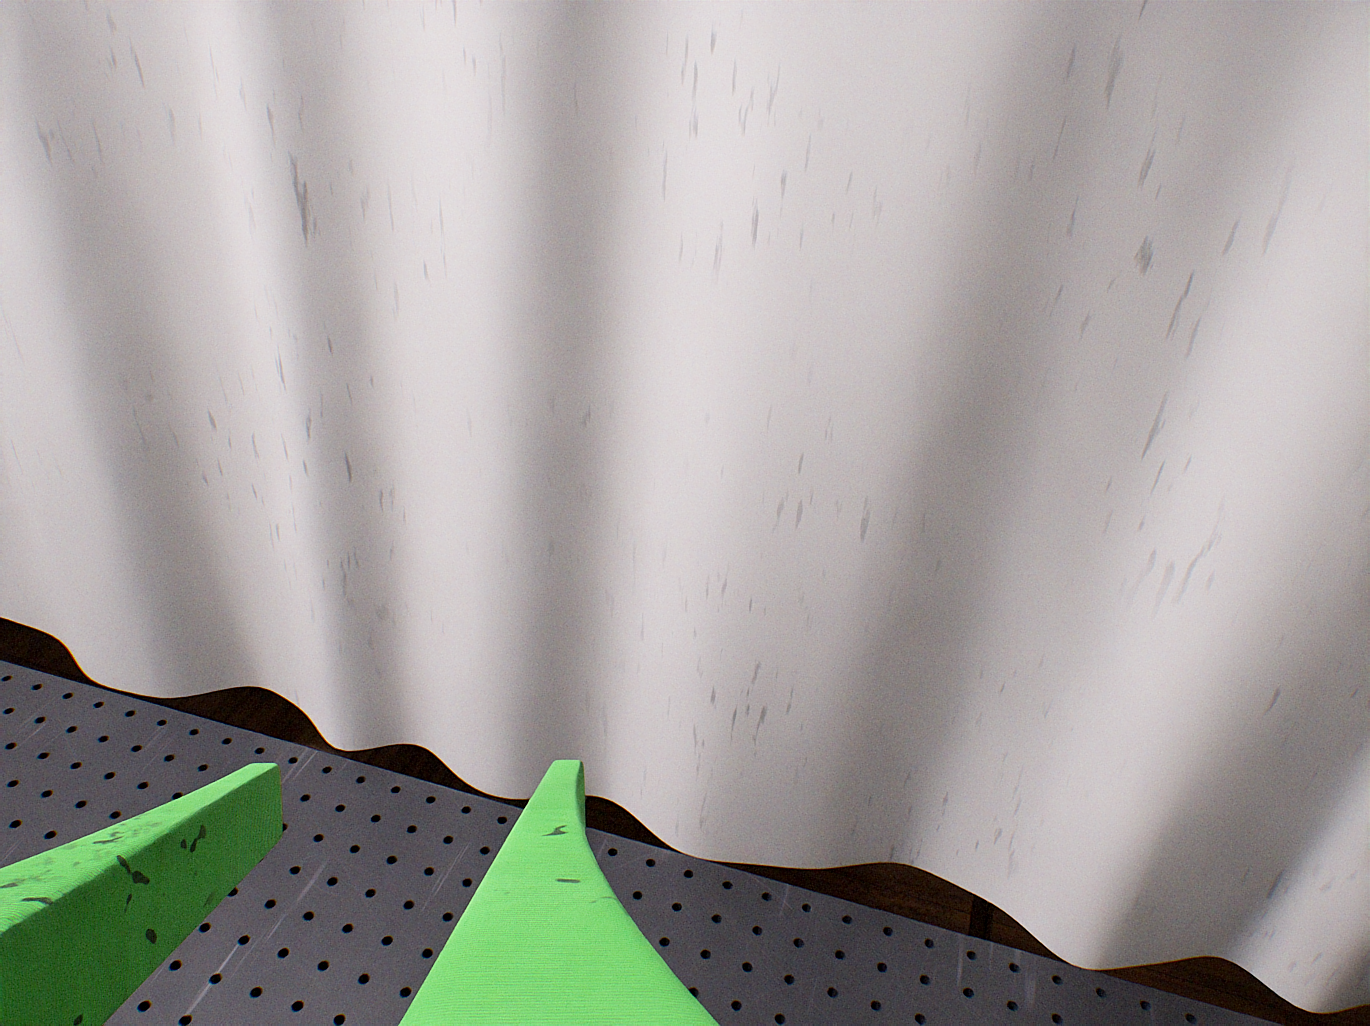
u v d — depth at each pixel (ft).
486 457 1.872
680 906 2.158
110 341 1.982
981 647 1.901
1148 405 1.582
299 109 1.653
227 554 2.312
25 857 2.121
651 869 2.215
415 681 2.326
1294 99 1.323
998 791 2.072
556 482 1.891
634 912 2.129
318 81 1.634
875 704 1.968
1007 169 1.401
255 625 2.425
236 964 1.973
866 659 1.897
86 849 0.323
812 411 1.647
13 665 2.541
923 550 1.762
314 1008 1.917
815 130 1.435
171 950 0.344
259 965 1.975
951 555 1.777
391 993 1.951
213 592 2.368
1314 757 1.797
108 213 1.854
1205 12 1.282
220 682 2.518
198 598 2.364
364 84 1.635
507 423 1.821
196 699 2.834
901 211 1.453
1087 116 1.364
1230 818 1.865
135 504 2.185
